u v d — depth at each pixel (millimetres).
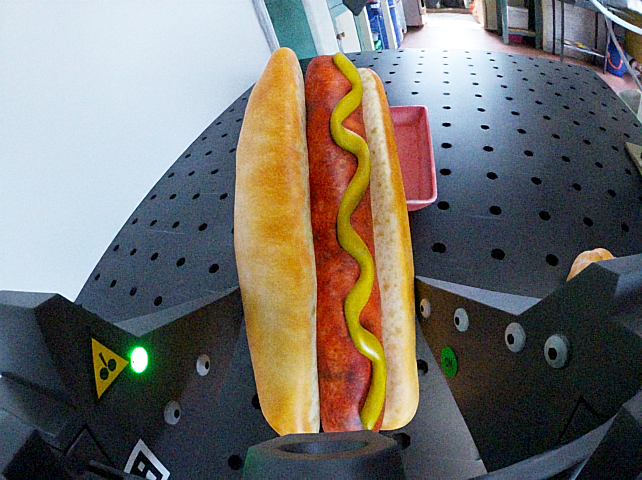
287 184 91
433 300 87
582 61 2042
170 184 440
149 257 338
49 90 241
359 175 95
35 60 201
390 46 2312
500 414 54
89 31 263
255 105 102
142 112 404
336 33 1261
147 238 365
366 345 83
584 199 236
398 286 97
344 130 96
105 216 374
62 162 291
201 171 435
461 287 81
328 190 98
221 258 304
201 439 67
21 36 162
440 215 271
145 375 51
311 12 682
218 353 83
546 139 305
